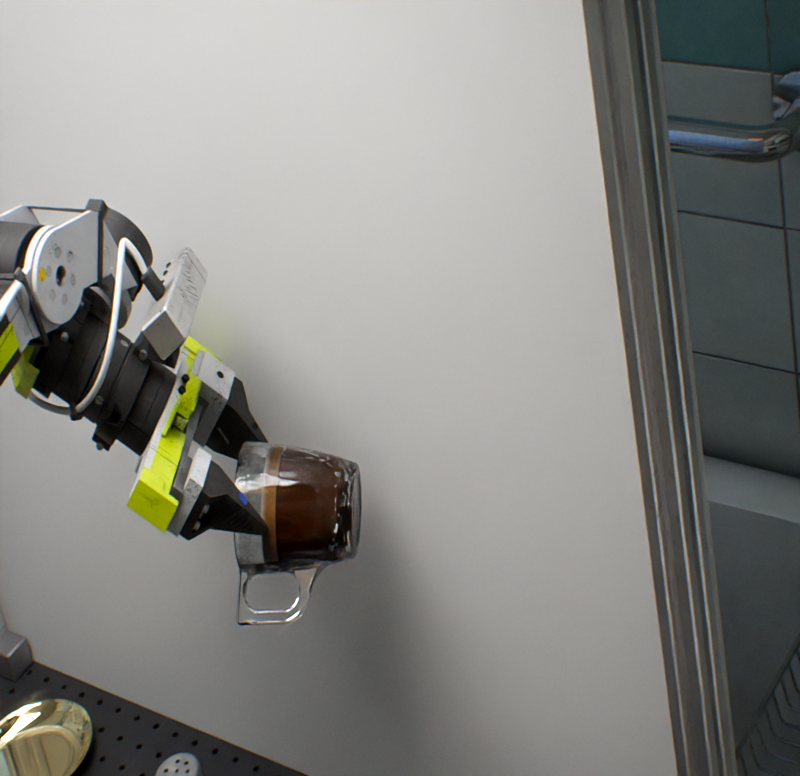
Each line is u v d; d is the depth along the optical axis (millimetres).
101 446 1418
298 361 1453
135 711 1809
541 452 1335
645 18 1117
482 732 1511
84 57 1454
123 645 1785
